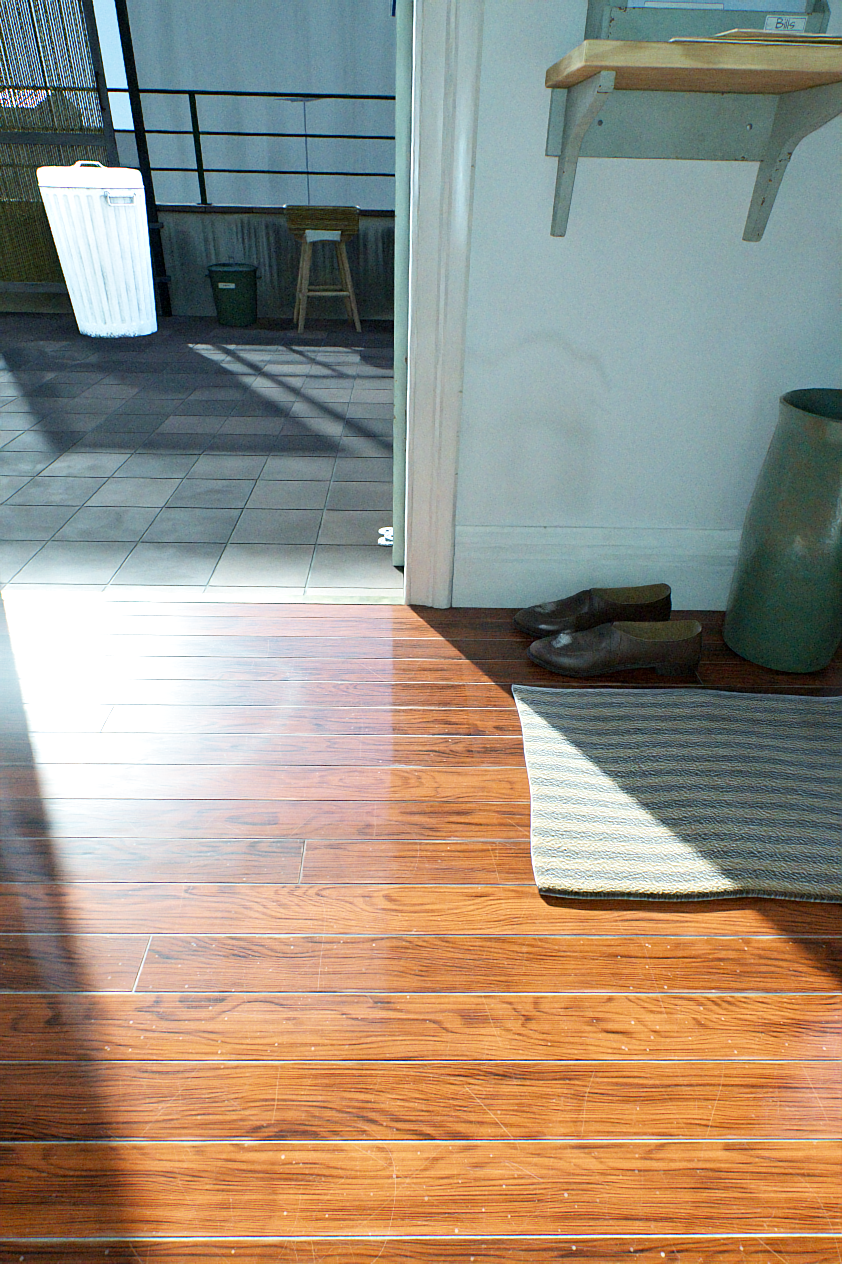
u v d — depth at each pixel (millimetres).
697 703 1149
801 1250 571
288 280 4051
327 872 870
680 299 1137
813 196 1064
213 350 3357
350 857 890
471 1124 642
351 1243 569
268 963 768
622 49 770
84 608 1376
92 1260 557
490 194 1058
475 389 1208
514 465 1280
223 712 1122
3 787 977
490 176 1046
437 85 976
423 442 1241
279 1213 584
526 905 836
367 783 998
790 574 1149
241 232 3922
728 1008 737
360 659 1252
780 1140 637
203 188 3884
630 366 1191
